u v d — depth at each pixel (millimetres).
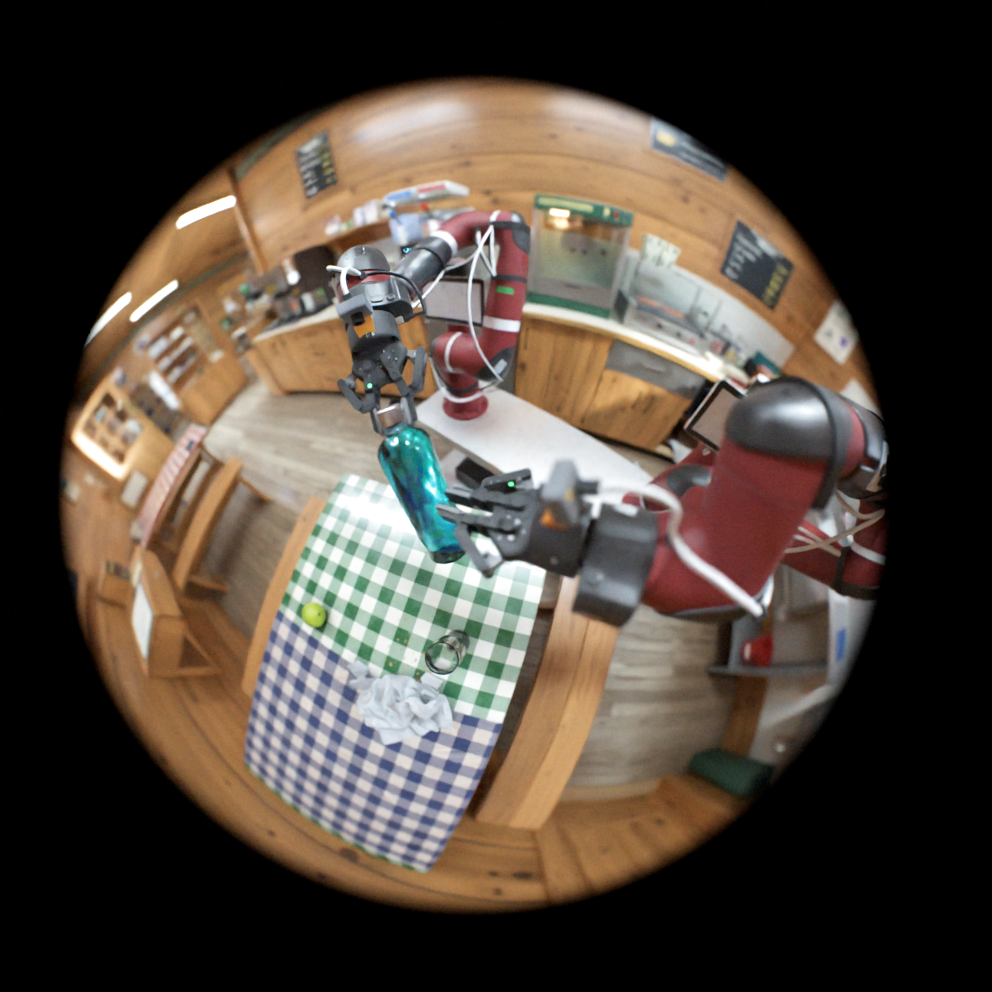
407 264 349
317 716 364
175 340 1238
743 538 85
